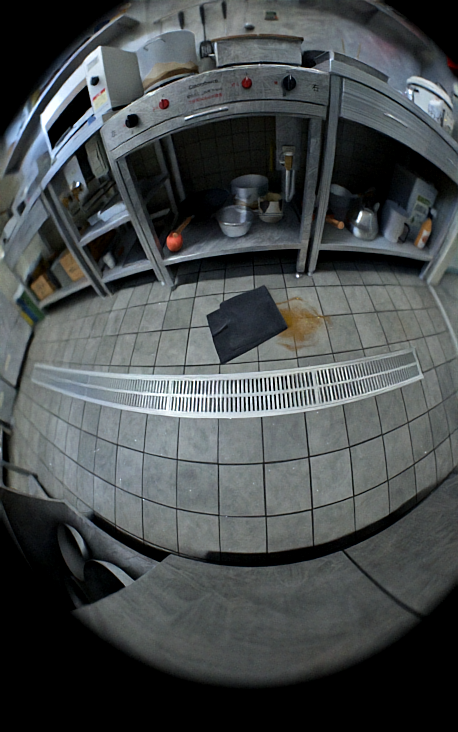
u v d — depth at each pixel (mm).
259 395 605
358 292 794
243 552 349
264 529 387
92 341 775
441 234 565
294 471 473
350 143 743
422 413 471
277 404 585
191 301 837
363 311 737
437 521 116
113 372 676
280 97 304
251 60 275
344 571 164
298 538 360
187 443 535
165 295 876
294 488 446
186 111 316
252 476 477
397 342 644
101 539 222
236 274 900
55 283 797
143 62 199
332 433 516
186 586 156
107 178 740
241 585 184
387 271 861
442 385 496
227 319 757
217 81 261
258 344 695
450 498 139
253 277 882
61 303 1029
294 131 454
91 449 492
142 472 477
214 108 324
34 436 438
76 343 781
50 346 795
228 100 310
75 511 245
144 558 233
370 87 214
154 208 1050
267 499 437
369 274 851
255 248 731
